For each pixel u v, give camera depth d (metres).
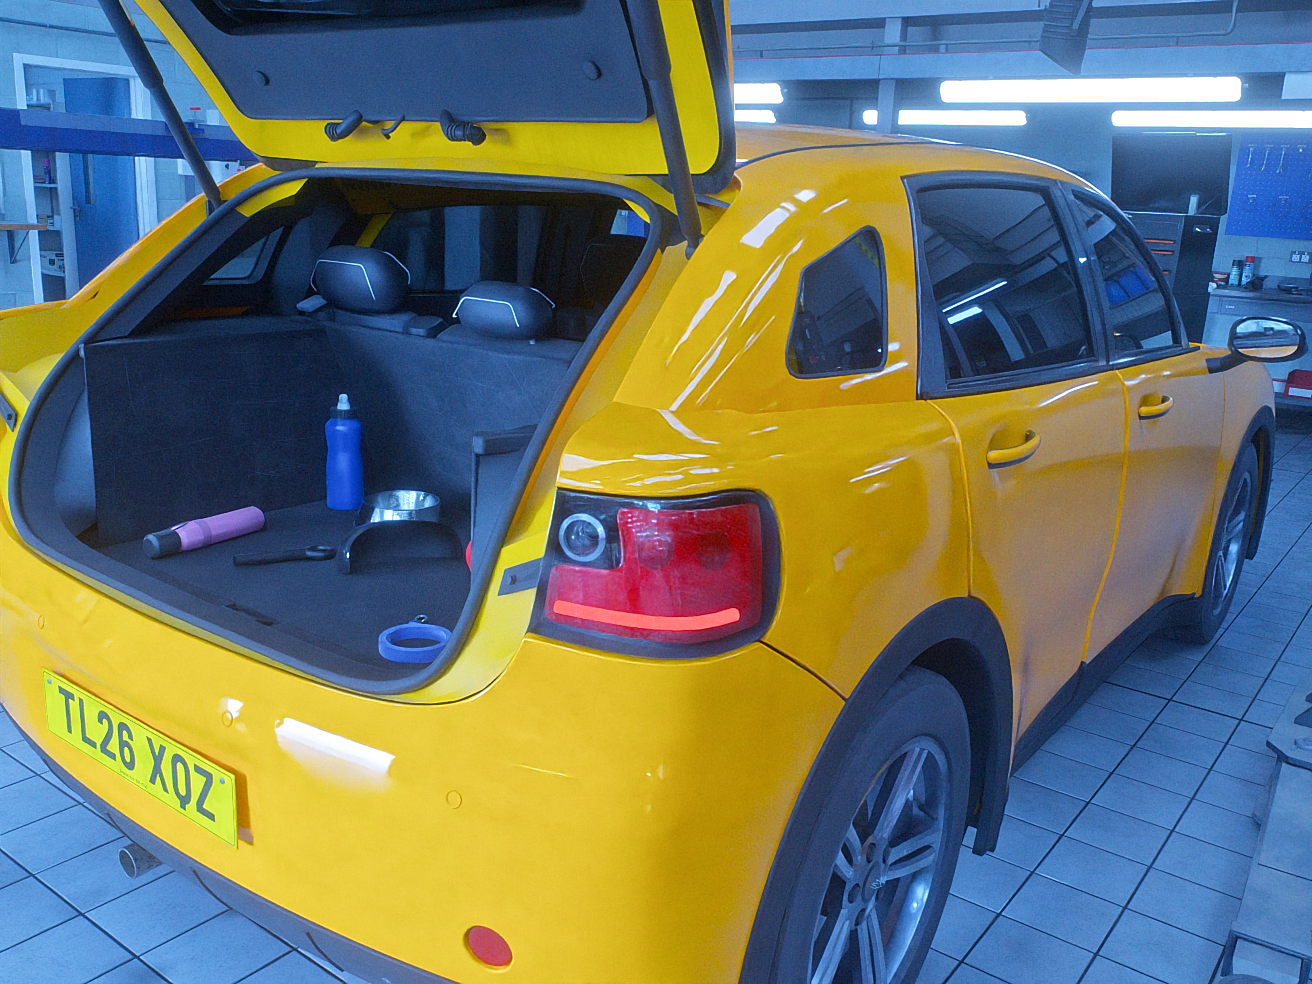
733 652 1.313
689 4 1.451
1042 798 2.813
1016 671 2.077
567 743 1.314
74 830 2.470
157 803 1.688
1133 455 2.533
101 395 2.041
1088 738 3.147
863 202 1.701
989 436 1.792
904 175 1.845
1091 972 2.178
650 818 1.296
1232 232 8.892
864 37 8.545
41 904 2.219
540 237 3.266
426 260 12.859
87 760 1.808
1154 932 2.310
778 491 1.326
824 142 1.954
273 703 1.478
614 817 1.293
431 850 1.371
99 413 2.045
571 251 3.228
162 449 2.155
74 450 2.062
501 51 1.732
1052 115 9.570
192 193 9.158
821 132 2.130
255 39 2.012
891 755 1.715
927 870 1.993
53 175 10.103
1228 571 3.995
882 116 7.994
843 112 10.685
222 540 2.144
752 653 1.324
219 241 2.203
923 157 1.976
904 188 1.816
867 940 1.845
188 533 2.068
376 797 1.393
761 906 1.409
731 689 1.316
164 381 2.132
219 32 2.033
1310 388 8.334
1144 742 3.141
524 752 1.327
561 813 1.301
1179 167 6.758
